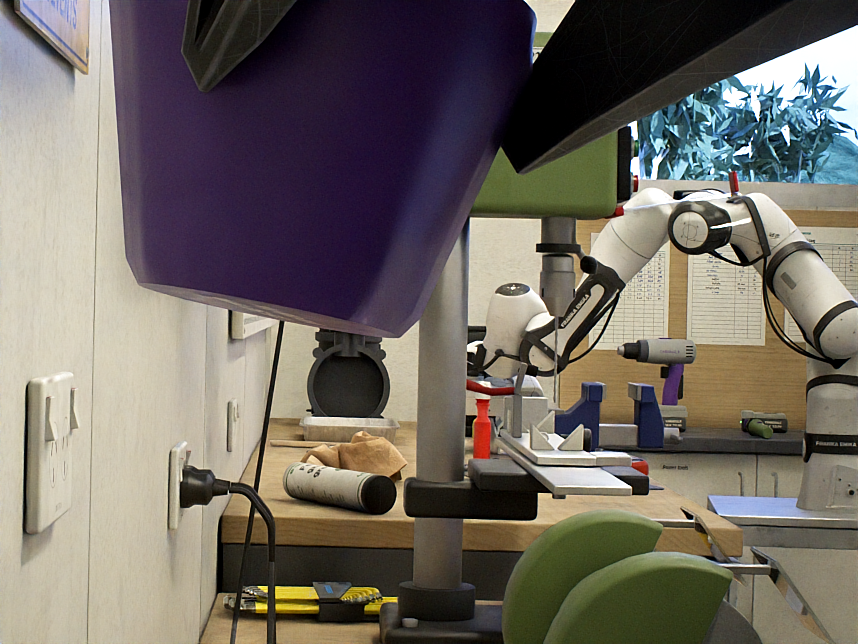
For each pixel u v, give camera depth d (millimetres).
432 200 339
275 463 3788
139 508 1636
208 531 2629
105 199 1339
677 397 5055
